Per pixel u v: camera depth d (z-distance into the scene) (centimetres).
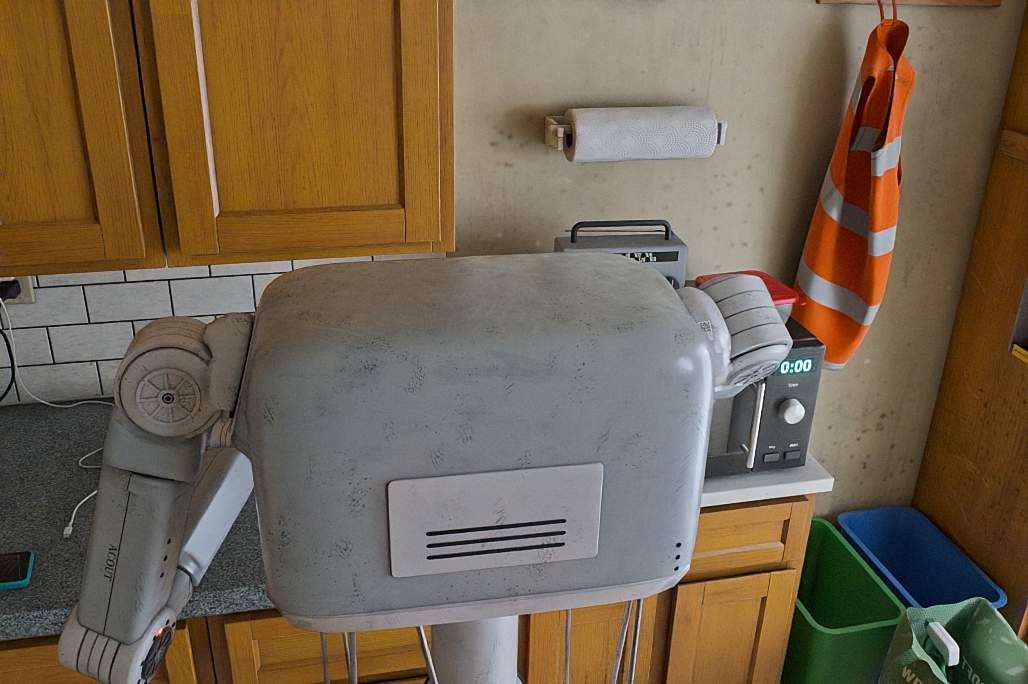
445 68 142.7
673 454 84.4
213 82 134.9
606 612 179.2
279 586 83.8
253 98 137.0
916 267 214.6
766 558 182.6
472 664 100.5
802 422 172.0
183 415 83.5
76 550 139.9
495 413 78.8
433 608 86.1
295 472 78.1
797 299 170.5
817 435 228.8
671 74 182.8
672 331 81.6
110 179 136.5
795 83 189.2
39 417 175.8
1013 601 210.0
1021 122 197.1
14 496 152.2
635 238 175.1
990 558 216.7
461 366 77.3
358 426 76.9
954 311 222.4
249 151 140.0
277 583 83.7
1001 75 198.8
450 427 78.6
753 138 192.2
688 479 86.4
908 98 183.7
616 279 90.6
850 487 238.4
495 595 87.2
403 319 80.6
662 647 189.4
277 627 139.0
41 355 177.5
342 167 144.1
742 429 169.6
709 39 181.5
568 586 88.3
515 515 83.3
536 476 82.0
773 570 197.7
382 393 76.3
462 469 80.5
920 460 239.9
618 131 172.4
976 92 199.2
